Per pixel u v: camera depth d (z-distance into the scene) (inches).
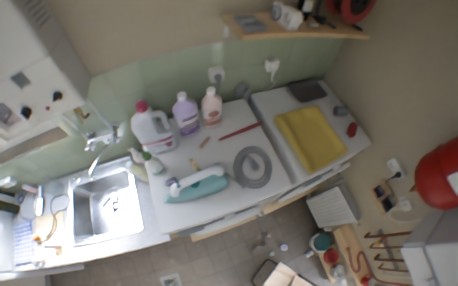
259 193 28.04
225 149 31.80
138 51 22.32
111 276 52.66
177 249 61.29
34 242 27.65
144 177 35.91
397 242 31.56
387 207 29.72
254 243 63.88
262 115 37.05
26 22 8.41
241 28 19.63
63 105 17.18
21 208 31.12
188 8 19.72
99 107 27.12
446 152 15.06
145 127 23.74
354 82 36.18
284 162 33.78
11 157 24.57
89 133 30.41
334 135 32.81
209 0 19.66
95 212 40.57
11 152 25.16
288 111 37.09
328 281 55.15
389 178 32.85
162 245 61.57
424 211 24.38
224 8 21.39
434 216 20.93
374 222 39.14
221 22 23.30
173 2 18.28
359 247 44.86
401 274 29.63
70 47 16.02
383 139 32.78
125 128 34.60
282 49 31.78
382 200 30.76
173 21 20.60
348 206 44.68
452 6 11.38
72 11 13.46
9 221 28.31
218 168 24.52
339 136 34.55
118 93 26.70
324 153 31.89
